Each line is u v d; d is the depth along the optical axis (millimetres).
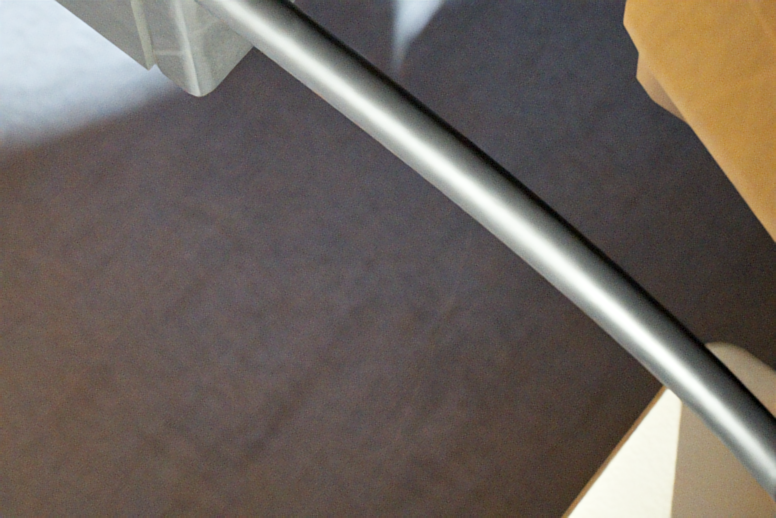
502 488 348
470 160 212
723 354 309
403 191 371
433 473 350
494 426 352
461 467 350
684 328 215
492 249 365
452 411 354
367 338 360
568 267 212
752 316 357
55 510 352
